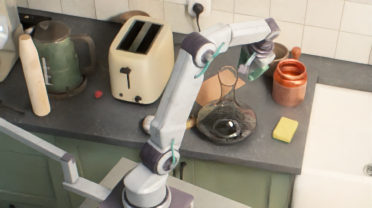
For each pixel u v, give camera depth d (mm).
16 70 2231
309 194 2224
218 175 2237
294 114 2282
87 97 2191
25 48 1902
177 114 1553
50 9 2470
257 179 2235
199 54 1475
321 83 2466
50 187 2363
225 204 2005
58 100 2161
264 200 2313
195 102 2251
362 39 2455
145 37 2165
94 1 2433
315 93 2431
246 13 2414
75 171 1685
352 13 2376
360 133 2598
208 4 2365
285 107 2300
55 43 2039
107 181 1998
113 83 2145
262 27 1619
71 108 2144
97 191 1696
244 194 2299
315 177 2160
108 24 2479
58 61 2080
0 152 2235
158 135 1559
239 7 2398
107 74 2284
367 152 2530
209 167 2212
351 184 2170
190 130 2155
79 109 2147
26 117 2087
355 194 2204
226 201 2013
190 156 2113
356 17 2387
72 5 2449
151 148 1595
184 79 1500
